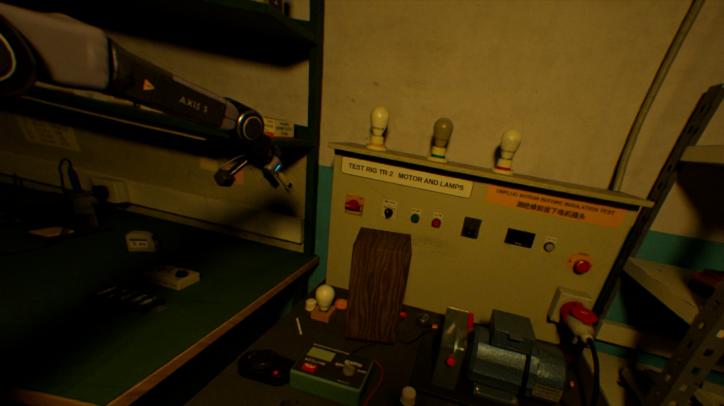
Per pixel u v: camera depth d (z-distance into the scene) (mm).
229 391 660
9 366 608
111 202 1339
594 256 896
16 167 1322
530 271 951
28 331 685
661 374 731
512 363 706
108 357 643
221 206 1190
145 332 716
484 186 894
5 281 824
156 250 1059
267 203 1182
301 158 1090
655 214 941
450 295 1039
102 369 616
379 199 976
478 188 899
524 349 694
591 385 864
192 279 908
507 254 948
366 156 937
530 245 918
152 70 363
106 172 1277
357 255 758
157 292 857
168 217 1306
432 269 1020
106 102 944
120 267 944
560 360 707
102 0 1056
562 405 776
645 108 860
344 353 741
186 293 871
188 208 1226
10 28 269
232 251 1152
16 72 274
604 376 1002
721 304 630
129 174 1270
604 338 1085
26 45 277
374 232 862
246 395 657
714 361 661
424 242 993
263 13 735
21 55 275
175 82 387
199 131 874
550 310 959
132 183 1239
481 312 1036
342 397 661
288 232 1166
